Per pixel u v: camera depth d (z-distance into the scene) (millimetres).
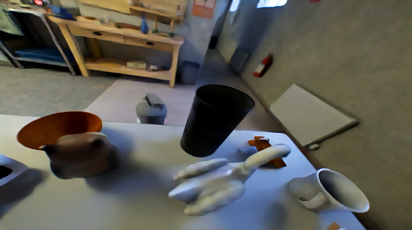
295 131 1619
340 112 1216
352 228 256
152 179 257
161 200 232
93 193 221
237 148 366
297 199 259
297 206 269
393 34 1041
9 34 1720
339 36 1400
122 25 1764
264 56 2599
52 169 179
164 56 2380
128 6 1711
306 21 1810
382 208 966
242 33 3739
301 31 1863
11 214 183
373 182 1026
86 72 1972
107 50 2238
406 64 960
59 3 1610
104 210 206
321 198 223
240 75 3466
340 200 258
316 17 1680
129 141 317
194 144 275
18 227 175
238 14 4194
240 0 4261
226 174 220
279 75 2140
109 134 322
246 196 266
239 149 339
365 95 1142
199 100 198
